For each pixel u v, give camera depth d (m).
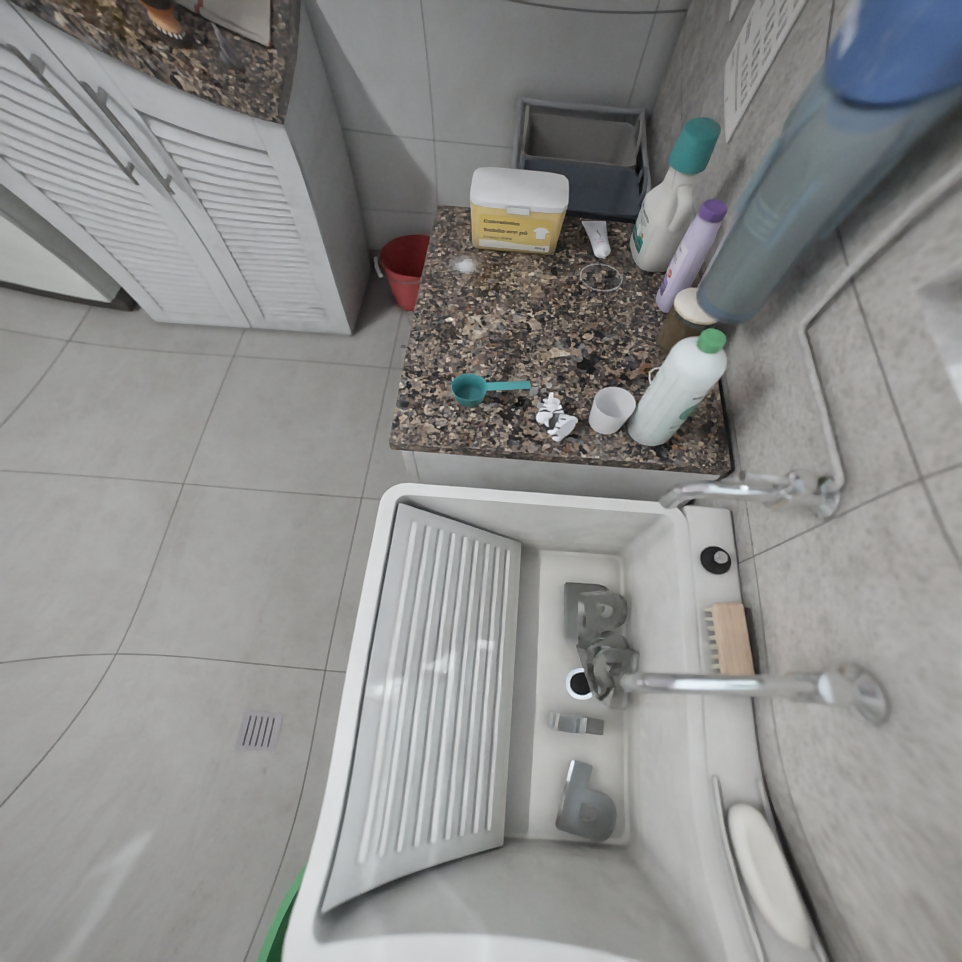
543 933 0.560
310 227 1.491
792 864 0.598
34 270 1.777
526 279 0.937
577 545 0.955
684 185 0.817
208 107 1.231
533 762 0.824
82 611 1.453
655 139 1.428
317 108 1.416
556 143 1.566
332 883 0.567
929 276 0.475
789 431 0.660
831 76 0.456
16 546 1.530
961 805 0.431
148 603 1.473
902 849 0.478
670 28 1.389
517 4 1.360
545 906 0.598
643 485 0.875
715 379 0.619
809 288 0.636
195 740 1.324
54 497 1.602
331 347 1.945
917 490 0.448
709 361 0.601
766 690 0.442
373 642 0.682
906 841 0.473
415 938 0.545
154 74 1.200
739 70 0.952
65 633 1.428
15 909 1.232
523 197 0.864
